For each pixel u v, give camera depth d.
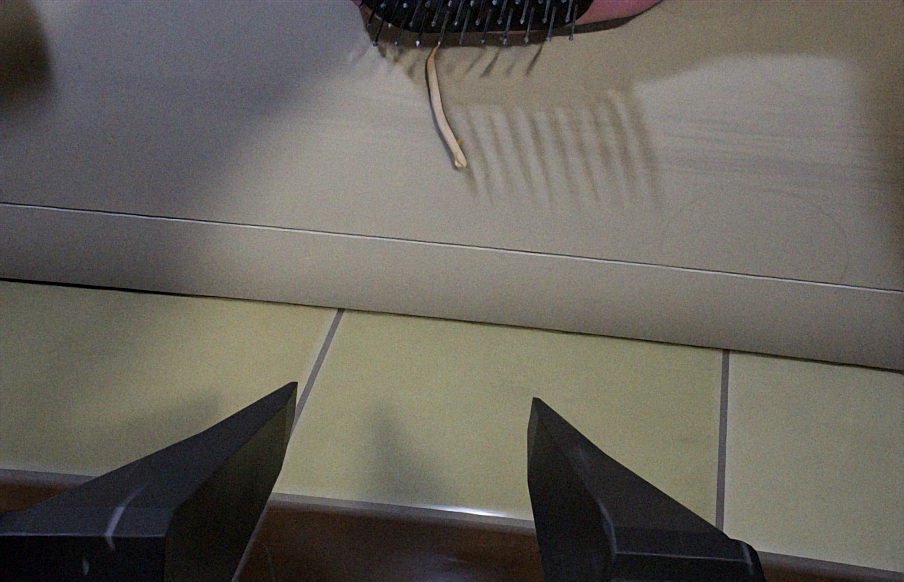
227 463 0.201
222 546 0.210
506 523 0.456
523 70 0.420
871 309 0.486
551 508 0.230
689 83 0.414
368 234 0.497
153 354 0.521
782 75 0.405
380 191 0.477
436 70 0.426
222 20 0.423
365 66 0.429
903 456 0.482
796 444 0.485
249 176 0.481
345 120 0.451
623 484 0.211
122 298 0.547
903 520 0.459
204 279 0.534
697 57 0.405
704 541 0.190
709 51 0.402
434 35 0.414
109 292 0.550
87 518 0.174
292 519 0.456
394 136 0.453
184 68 0.443
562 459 0.224
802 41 0.394
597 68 0.415
